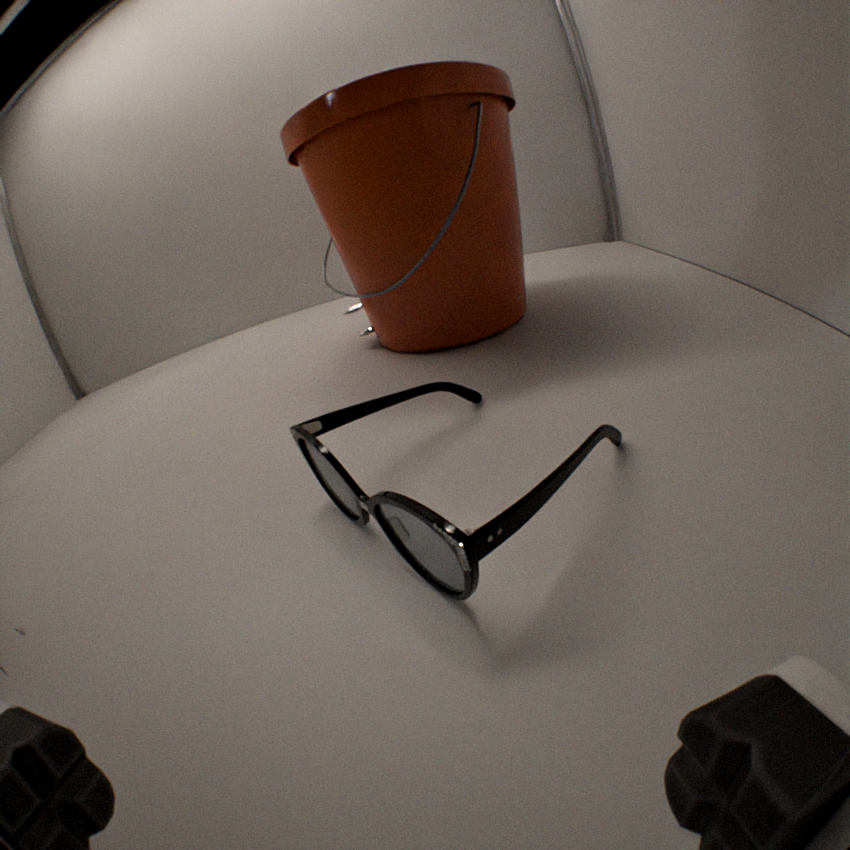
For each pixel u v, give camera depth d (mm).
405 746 109
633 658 115
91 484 375
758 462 169
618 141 599
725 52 233
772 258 321
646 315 371
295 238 807
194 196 745
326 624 164
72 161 653
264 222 786
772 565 120
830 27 94
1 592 220
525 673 124
